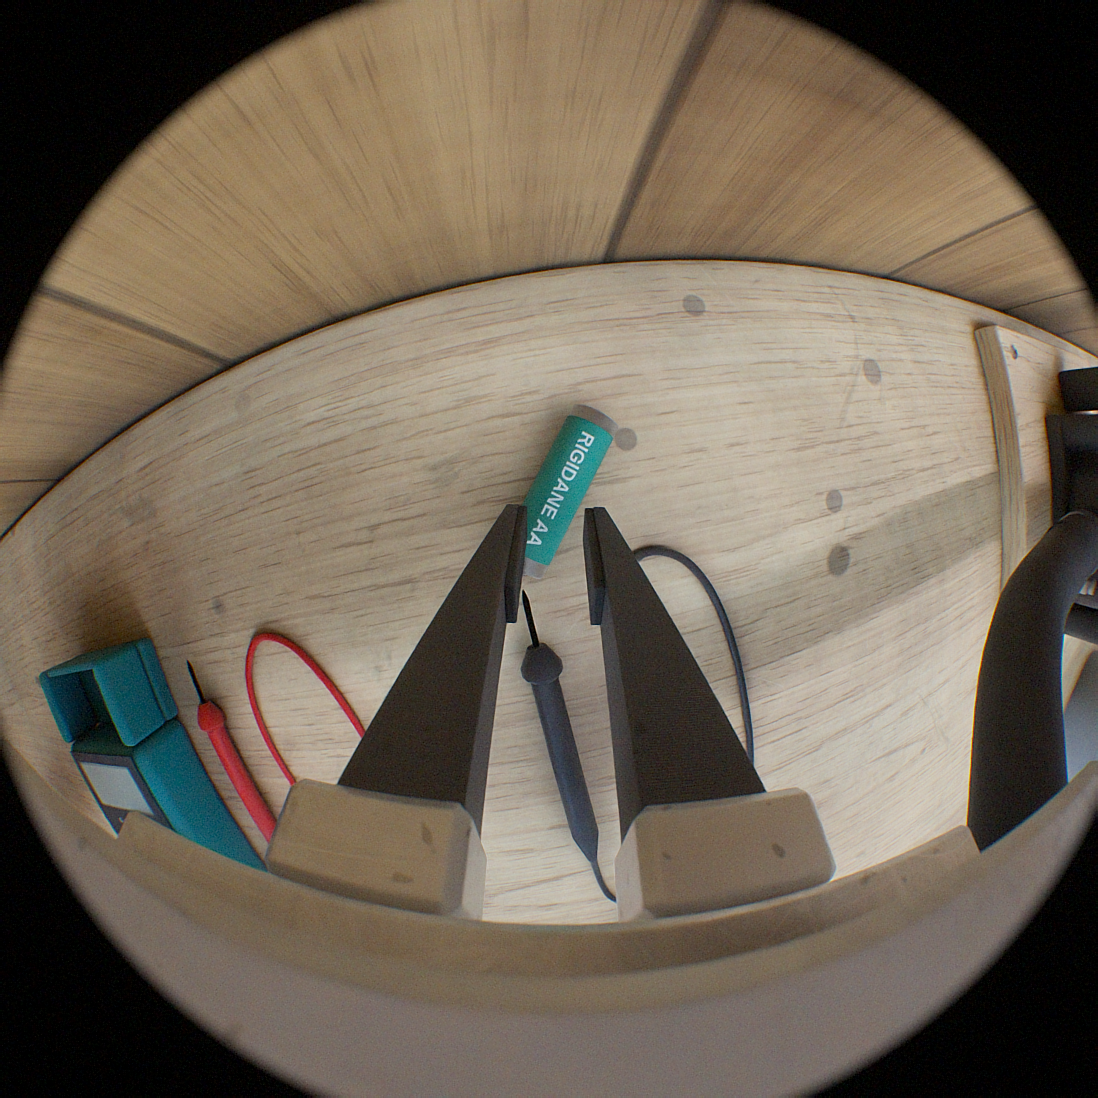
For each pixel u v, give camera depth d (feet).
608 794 0.467
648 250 0.373
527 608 0.398
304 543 0.392
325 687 0.416
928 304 0.412
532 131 0.179
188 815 0.339
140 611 0.377
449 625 0.197
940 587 0.479
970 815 0.203
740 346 0.402
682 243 0.361
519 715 0.440
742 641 0.452
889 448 0.437
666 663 0.180
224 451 0.366
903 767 0.530
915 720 0.514
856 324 0.408
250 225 0.178
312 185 0.170
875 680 0.487
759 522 0.433
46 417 0.201
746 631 0.450
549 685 0.401
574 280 0.377
